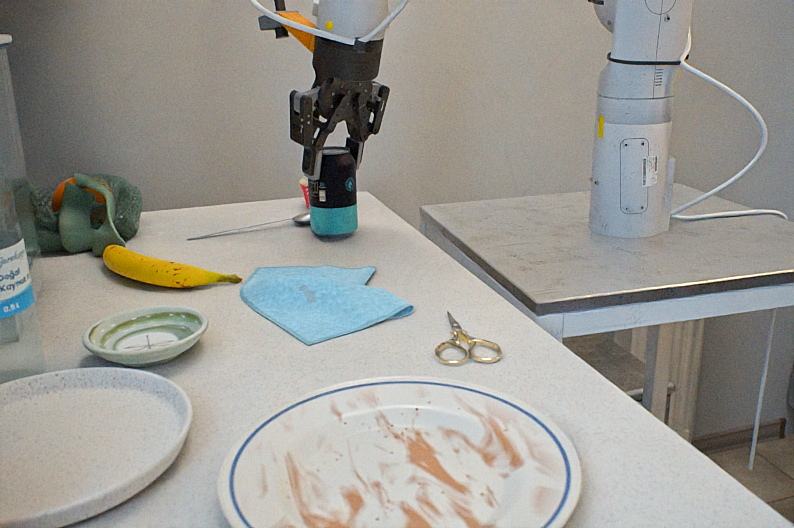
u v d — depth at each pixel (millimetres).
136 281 776
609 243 924
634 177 919
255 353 605
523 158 1606
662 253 882
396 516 396
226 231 931
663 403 1325
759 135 1780
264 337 635
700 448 2021
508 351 598
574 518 402
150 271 743
